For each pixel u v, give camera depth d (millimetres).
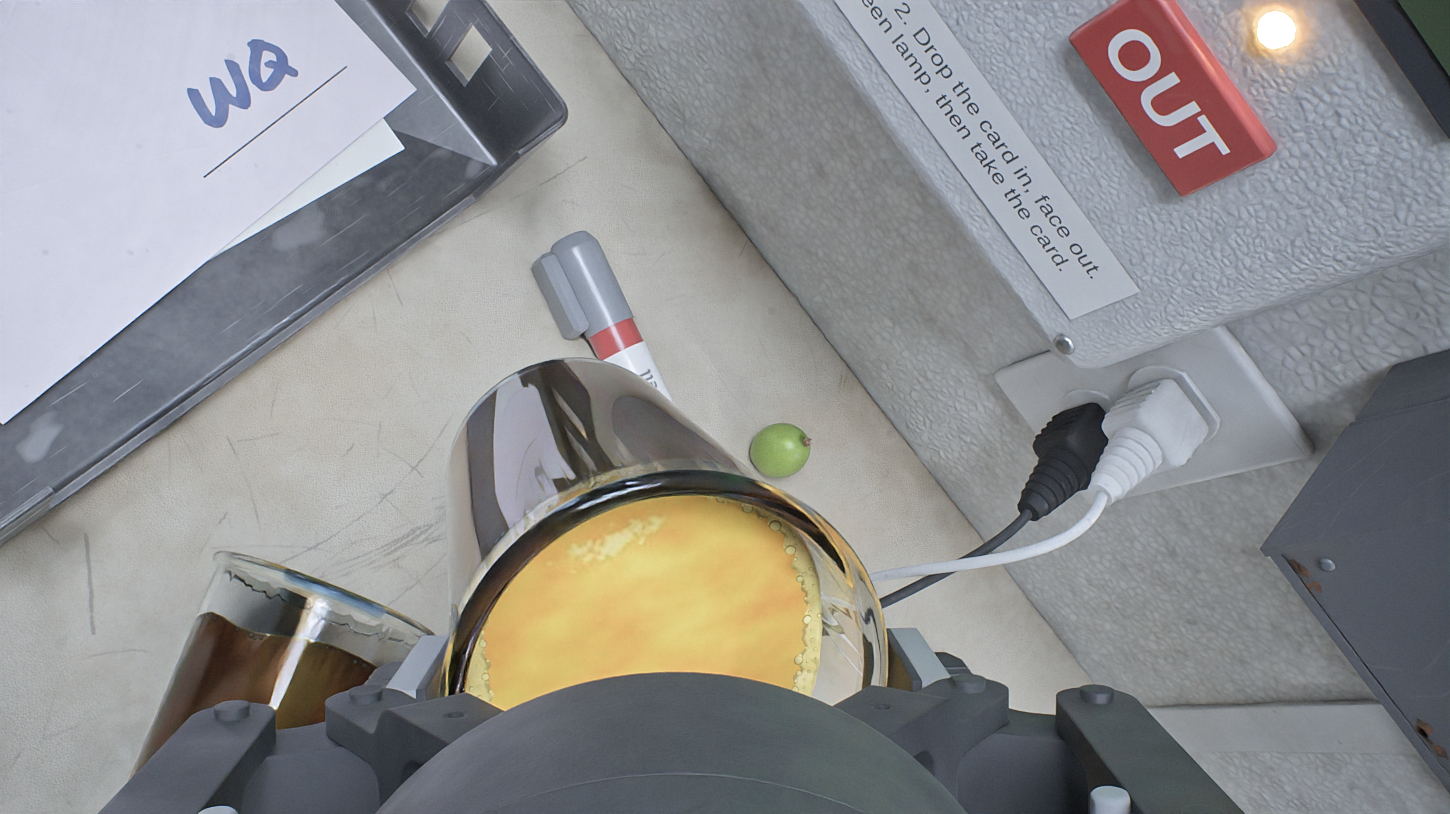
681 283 605
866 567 618
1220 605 567
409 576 524
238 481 504
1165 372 494
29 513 420
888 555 624
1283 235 305
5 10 497
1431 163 273
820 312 627
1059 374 536
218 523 498
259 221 522
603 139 603
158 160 509
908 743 183
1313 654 547
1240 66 287
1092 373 523
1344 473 399
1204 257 324
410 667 231
